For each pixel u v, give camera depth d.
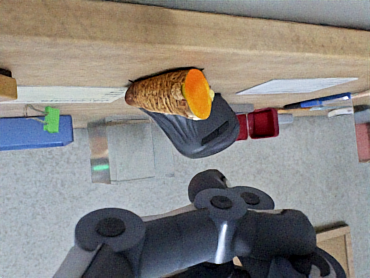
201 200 0.102
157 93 0.244
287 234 0.097
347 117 0.999
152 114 0.359
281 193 0.869
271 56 0.234
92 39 0.176
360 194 1.002
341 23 0.284
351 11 0.290
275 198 0.859
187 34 0.201
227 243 0.099
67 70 0.222
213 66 0.248
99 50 0.186
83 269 0.073
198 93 0.244
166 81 0.241
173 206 0.733
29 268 0.602
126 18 0.185
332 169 0.957
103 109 0.423
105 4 0.180
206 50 0.208
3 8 0.158
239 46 0.218
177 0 0.216
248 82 0.327
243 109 0.496
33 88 0.259
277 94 0.431
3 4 0.158
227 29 0.214
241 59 0.235
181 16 0.200
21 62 0.195
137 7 0.188
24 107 0.332
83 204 0.650
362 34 0.273
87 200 0.654
